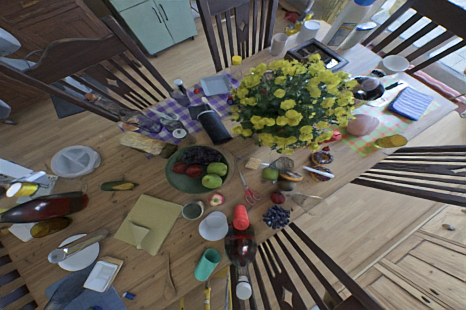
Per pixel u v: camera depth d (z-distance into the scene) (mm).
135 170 650
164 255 571
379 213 1300
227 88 740
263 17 663
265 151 670
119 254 572
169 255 570
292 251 1230
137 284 548
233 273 575
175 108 723
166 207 603
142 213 602
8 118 1533
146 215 600
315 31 742
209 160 513
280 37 744
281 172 591
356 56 796
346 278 368
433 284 880
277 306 1140
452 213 1170
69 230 593
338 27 681
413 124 699
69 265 557
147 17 1288
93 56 476
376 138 682
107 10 1390
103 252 574
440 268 920
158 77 655
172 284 539
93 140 685
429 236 1111
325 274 1190
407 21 703
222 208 611
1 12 893
